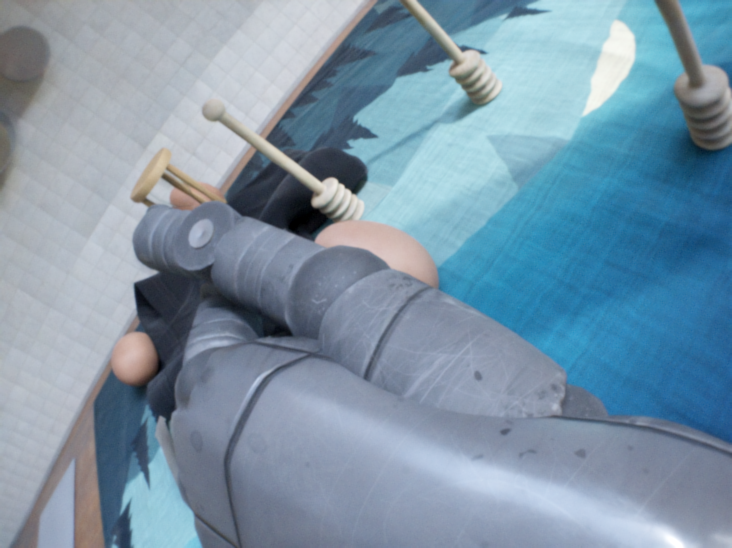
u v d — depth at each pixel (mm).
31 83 401
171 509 290
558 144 211
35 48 362
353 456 62
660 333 140
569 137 208
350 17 525
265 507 67
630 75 196
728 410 112
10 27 371
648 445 53
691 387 124
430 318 74
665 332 139
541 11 271
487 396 64
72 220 473
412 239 203
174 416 80
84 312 513
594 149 194
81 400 545
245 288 97
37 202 448
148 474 335
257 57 501
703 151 153
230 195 491
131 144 476
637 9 210
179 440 79
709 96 131
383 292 80
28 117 412
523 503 51
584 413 65
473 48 303
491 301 197
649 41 195
